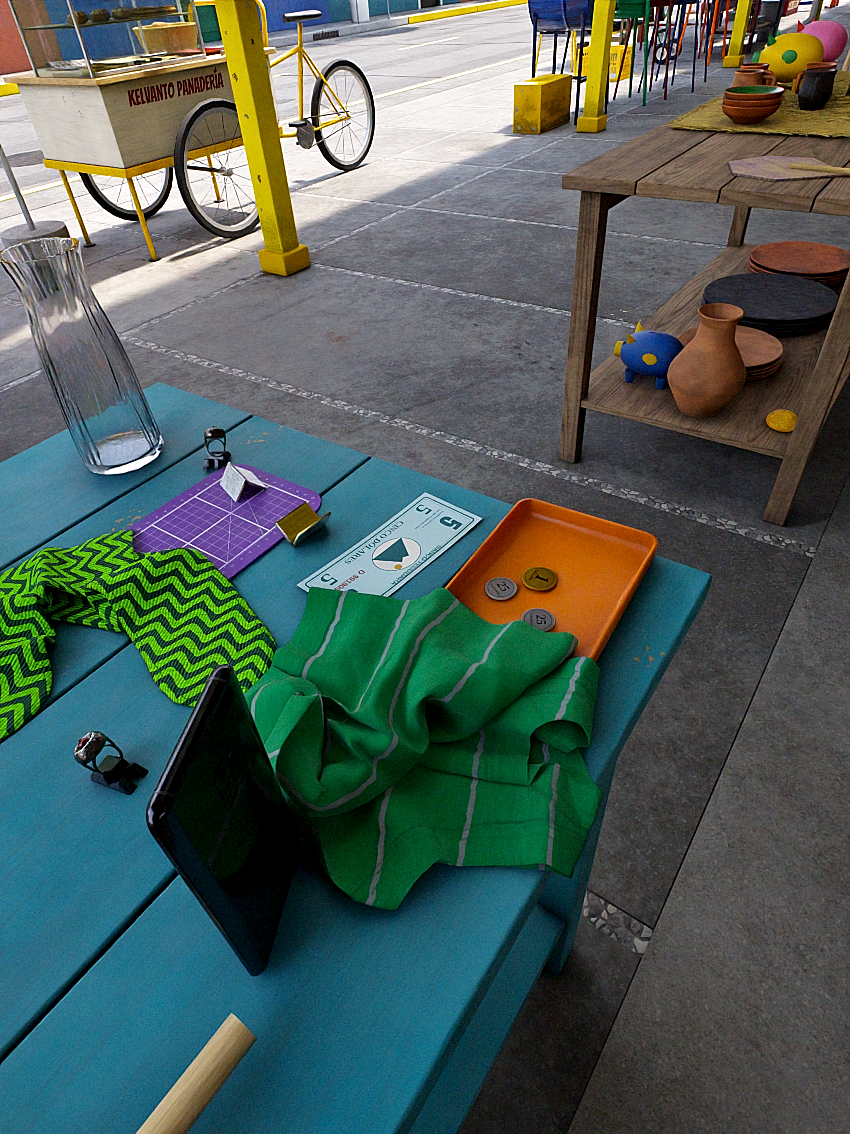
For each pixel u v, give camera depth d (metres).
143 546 0.585
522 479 1.908
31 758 0.434
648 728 1.280
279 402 2.338
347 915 0.350
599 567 0.529
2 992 0.333
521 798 0.388
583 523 0.557
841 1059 0.888
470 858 0.365
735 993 0.951
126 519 0.622
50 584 0.515
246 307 3.023
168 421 0.754
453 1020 0.313
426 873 0.364
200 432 0.731
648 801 1.171
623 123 5.564
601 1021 0.936
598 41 5.023
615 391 1.841
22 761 0.433
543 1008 0.952
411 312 2.862
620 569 0.526
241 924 0.298
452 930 0.342
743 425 1.674
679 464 1.914
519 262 3.238
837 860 1.078
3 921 0.359
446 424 2.158
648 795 1.179
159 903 0.361
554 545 0.552
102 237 4.010
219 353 2.673
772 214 3.542
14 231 3.621
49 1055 0.313
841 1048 0.897
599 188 1.436
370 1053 0.305
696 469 1.891
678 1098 0.869
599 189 1.437
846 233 3.254
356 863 0.366
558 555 0.543
